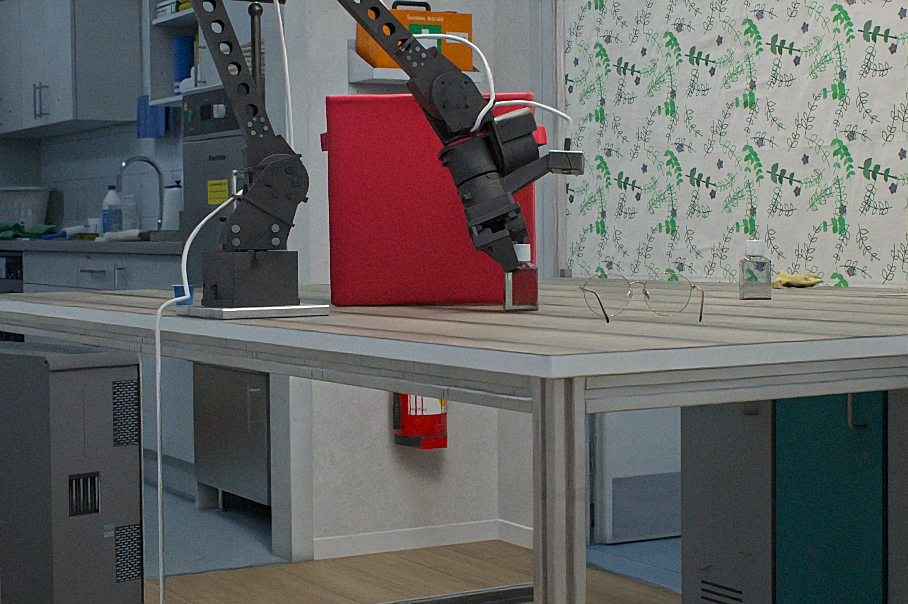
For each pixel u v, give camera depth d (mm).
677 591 4425
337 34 4902
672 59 3226
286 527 4902
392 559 4907
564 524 1448
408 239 2314
